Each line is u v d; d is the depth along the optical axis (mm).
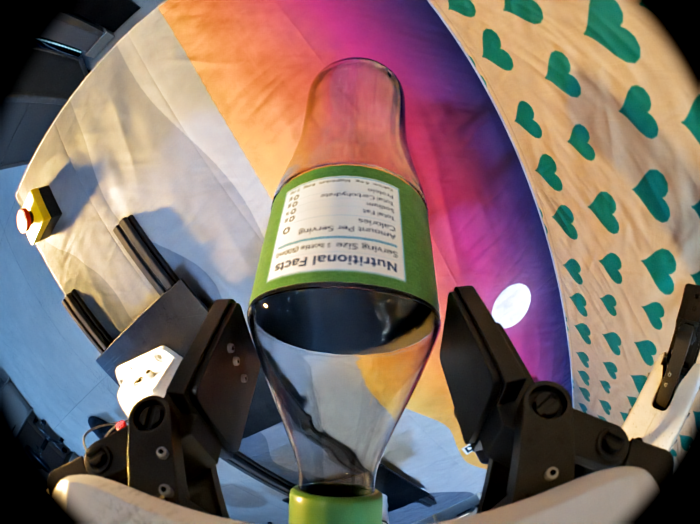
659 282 226
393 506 644
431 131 386
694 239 146
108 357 379
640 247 245
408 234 93
